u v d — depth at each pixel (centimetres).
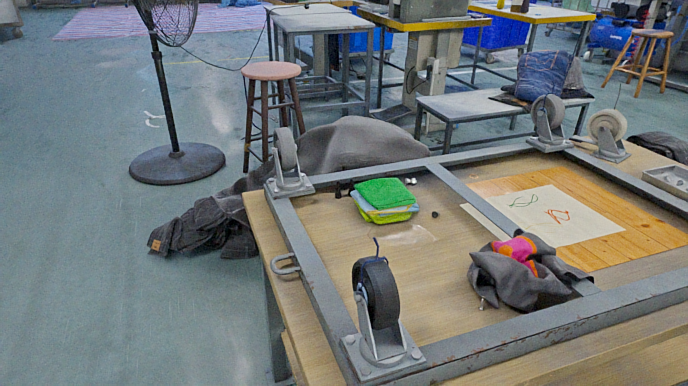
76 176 248.3
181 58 496.8
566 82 231.1
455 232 94.5
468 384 62.1
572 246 90.2
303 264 79.1
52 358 140.9
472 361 62.7
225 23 706.7
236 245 184.2
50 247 191.2
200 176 245.5
